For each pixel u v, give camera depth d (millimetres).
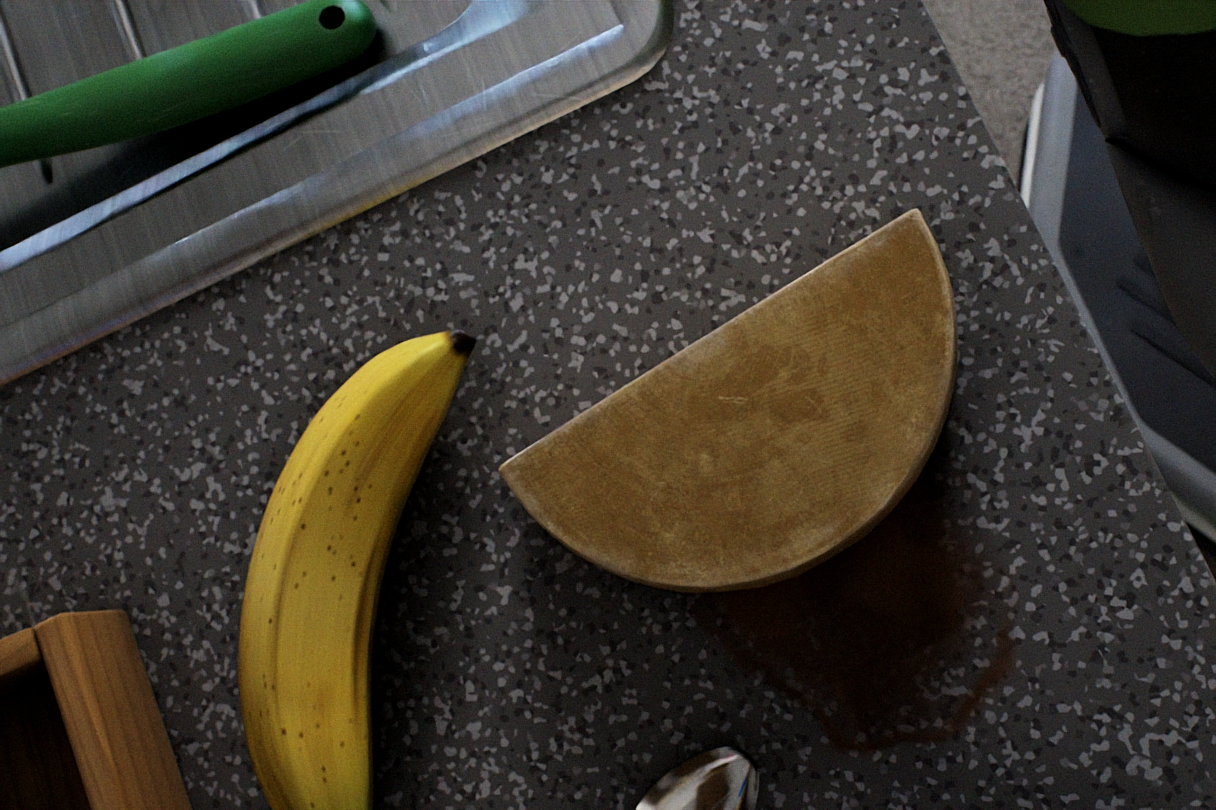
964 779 337
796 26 374
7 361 407
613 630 361
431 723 368
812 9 374
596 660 361
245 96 397
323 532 346
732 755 343
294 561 343
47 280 410
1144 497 338
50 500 402
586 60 382
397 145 391
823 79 371
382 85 396
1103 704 333
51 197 422
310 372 390
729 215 371
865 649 346
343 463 348
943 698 341
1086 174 979
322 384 389
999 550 343
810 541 326
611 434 339
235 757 378
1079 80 186
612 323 373
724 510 331
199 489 392
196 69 393
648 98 381
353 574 348
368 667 351
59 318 406
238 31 396
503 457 374
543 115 384
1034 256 352
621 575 339
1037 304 350
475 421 378
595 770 357
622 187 378
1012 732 336
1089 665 335
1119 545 337
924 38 366
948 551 345
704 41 379
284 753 335
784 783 346
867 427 326
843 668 346
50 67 429
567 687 361
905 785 340
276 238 395
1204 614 331
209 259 398
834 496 326
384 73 398
